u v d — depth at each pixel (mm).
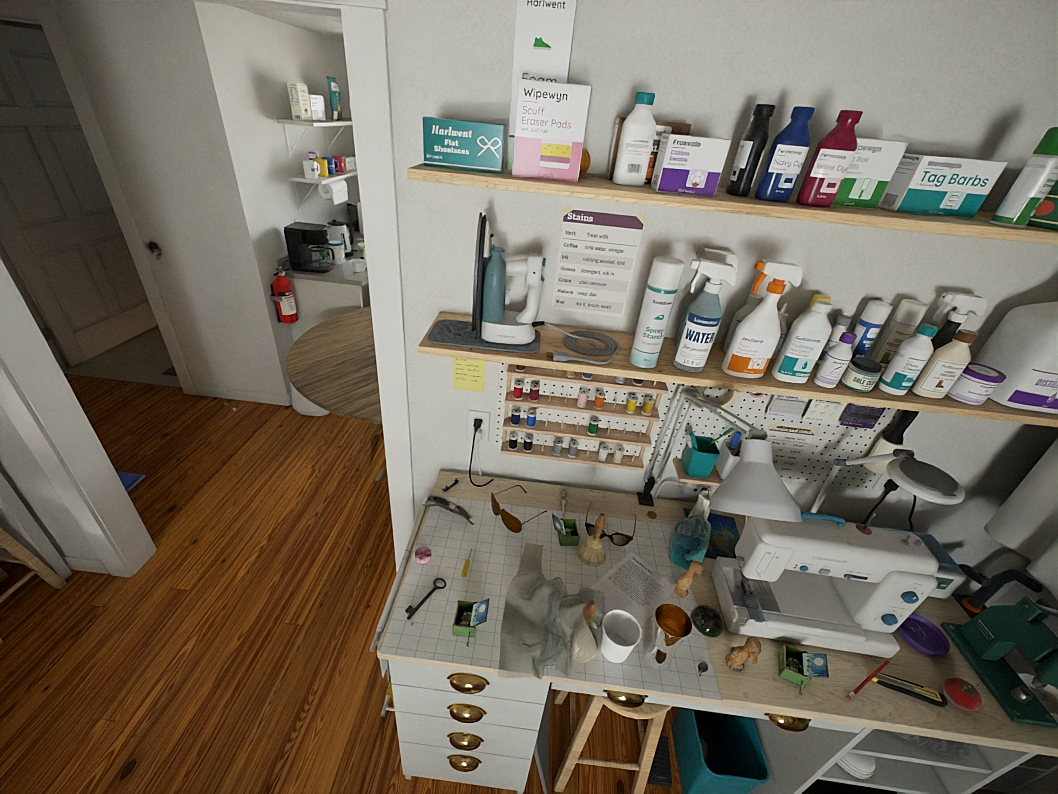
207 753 1516
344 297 2919
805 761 1220
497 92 949
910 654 1106
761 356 1008
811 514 1038
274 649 1806
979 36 843
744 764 1463
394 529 1690
